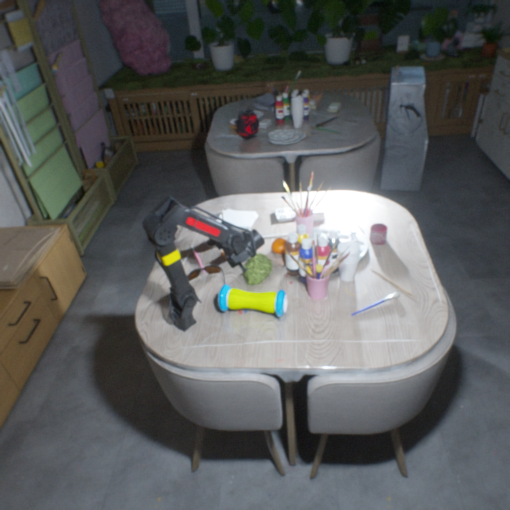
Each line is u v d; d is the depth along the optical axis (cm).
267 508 166.3
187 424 197.5
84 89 364.8
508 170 342.0
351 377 124.4
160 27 421.4
